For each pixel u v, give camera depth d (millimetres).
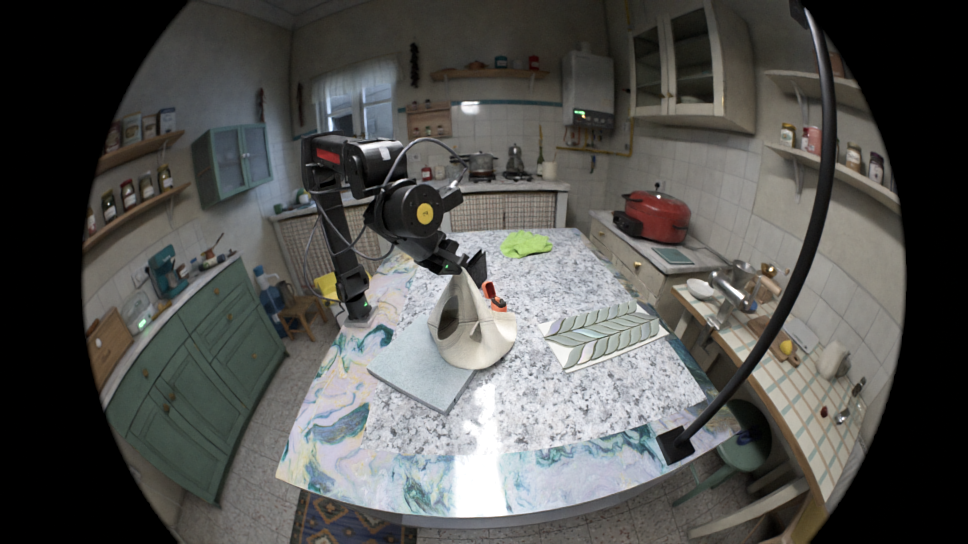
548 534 612
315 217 1737
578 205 2446
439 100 1849
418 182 2072
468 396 418
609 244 1446
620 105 1750
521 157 2176
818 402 204
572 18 1423
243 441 740
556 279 763
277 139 1556
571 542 564
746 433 448
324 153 325
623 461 283
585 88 1605
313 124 1769
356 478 261
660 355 464
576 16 1406
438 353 485
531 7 1370
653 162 1518
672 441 281
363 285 540
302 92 1557
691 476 675
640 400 377
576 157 2190
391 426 355
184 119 461
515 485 274
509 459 312
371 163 255
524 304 657
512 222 1931
